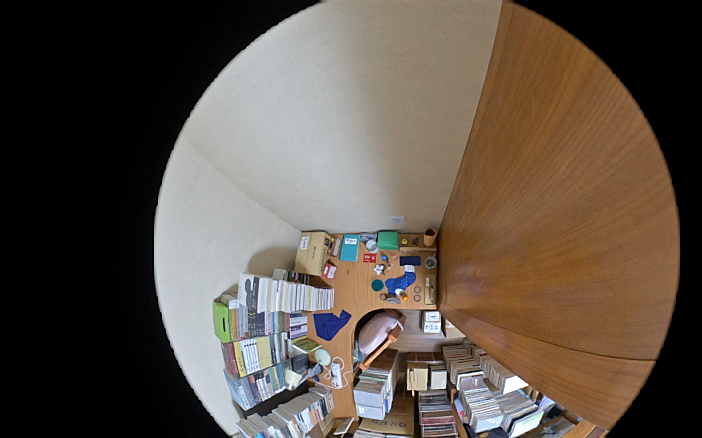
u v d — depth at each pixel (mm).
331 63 138
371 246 1138
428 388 1145
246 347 358
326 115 285
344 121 320
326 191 647
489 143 263
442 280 903
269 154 345
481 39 89
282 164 418
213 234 303
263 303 404
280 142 318
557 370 84
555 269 126
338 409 740
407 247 1100
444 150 449
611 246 55
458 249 563
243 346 340
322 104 246
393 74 203
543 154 125
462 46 119
